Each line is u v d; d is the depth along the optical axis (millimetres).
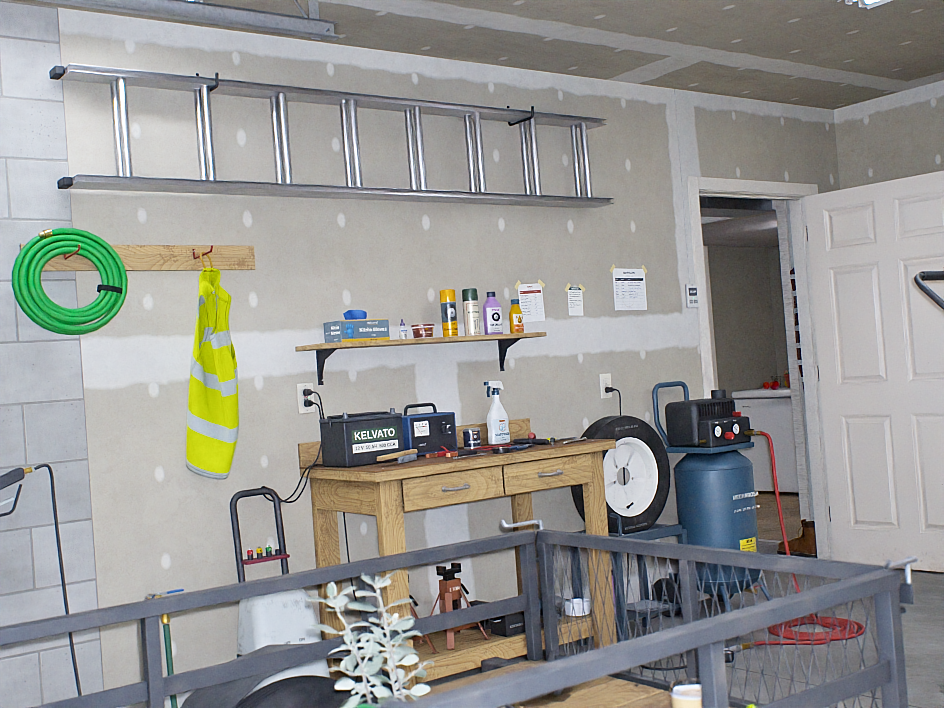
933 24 4826
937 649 4352
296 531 4237
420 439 4329
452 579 4234
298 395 4271
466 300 4640
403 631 2646
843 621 4835
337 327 4231
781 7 4423
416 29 4356
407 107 4532
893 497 5903
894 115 6129
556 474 4268
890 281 5852
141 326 3926
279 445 4216
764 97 5986
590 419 5167
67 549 3730
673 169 5602
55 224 3770
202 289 3883
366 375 4462
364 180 4511
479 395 4793
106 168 3885
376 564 2594
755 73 5451
